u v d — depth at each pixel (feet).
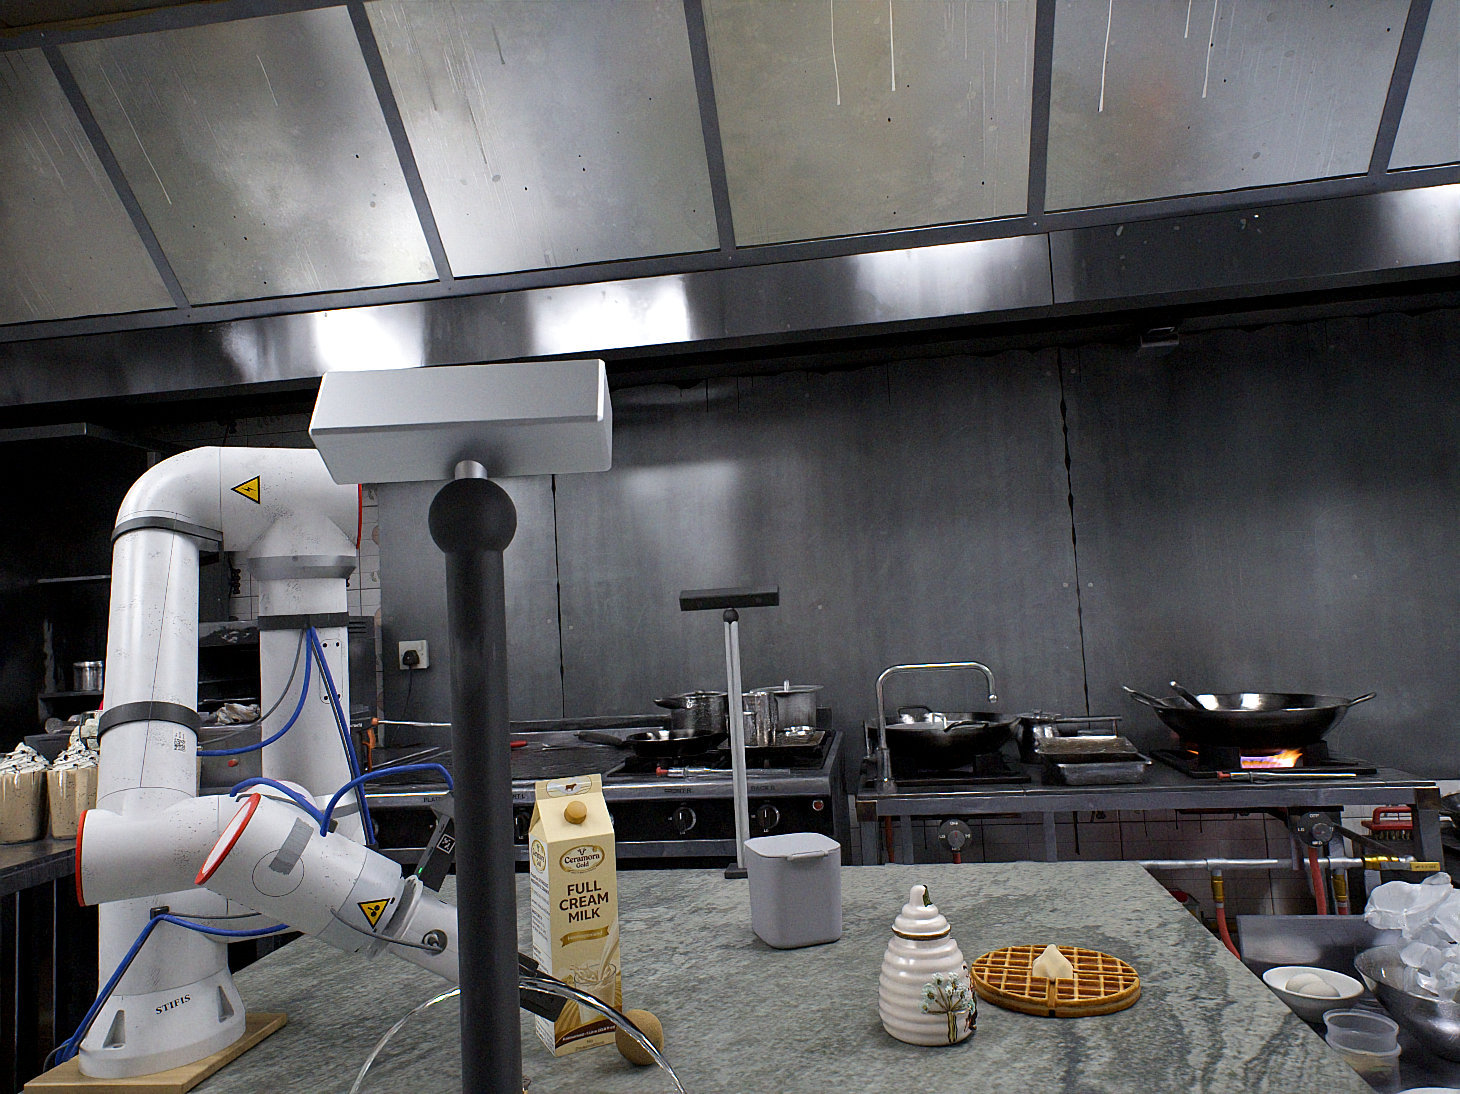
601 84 7.303
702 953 4.199
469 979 0.997
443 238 8.113
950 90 7.160
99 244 8.374
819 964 3.986
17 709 9.549
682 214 7.847
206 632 9.495
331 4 7.111
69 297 8.698
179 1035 3.306
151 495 3.413
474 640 1.018
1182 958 3.850
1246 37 6.837
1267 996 3.452
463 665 1.017
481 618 1.022
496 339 8.308
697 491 10.201
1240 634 9.356
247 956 10.622
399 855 7.447
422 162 7.748
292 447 10.909
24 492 9.783
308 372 8.539
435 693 10.486
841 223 7.800
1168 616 9.458
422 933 2.757
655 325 8.113
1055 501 9.677
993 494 9.767
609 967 3.364
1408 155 7.226
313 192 7.960
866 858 7.823
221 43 7.333
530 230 8.017
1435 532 9.168
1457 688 9.066
